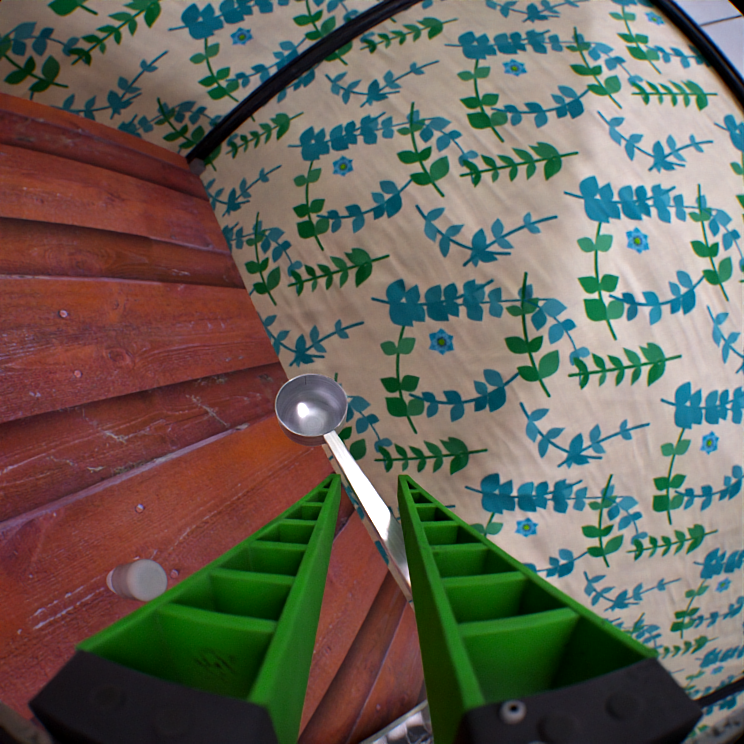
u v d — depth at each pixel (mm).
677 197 246
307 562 64
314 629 61
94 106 258
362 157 360
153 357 267
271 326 434
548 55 261
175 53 257
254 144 406
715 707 226
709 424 265
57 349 189
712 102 195
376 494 123
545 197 301
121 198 291
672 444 285
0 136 159
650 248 269
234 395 338
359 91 346
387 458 405
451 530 83
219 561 61
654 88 224
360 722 243
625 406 302
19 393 153
